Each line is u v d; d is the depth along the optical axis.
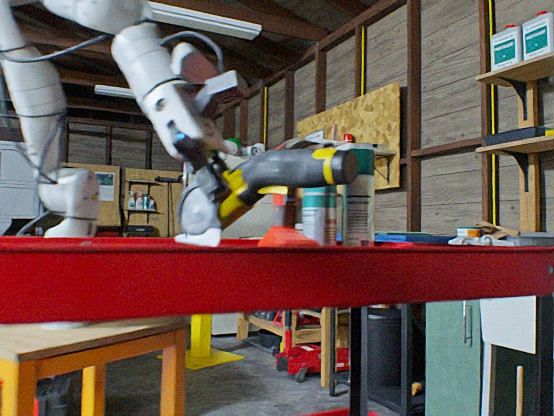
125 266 0.420
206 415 2.523
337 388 3.004
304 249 0.491
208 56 5.772
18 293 0.384
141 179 7.900
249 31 4.056
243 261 0.466
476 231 2.277
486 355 1.919
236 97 0.674
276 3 4.352
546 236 2.333
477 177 2.864
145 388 2.938
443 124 3.124
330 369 2.874
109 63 6.660
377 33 3.786
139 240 0.863
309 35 4.366
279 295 0.481
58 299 0.396
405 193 3.415
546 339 0.651
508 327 1.813
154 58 0.677
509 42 2.410
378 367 2.648
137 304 0.423
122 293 0.418
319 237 0.922
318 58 4.419
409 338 2.314
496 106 2.753
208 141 0.636
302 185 0.570
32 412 0.816
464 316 2.020
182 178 7.899
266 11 4.294
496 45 2.478
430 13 3.270
